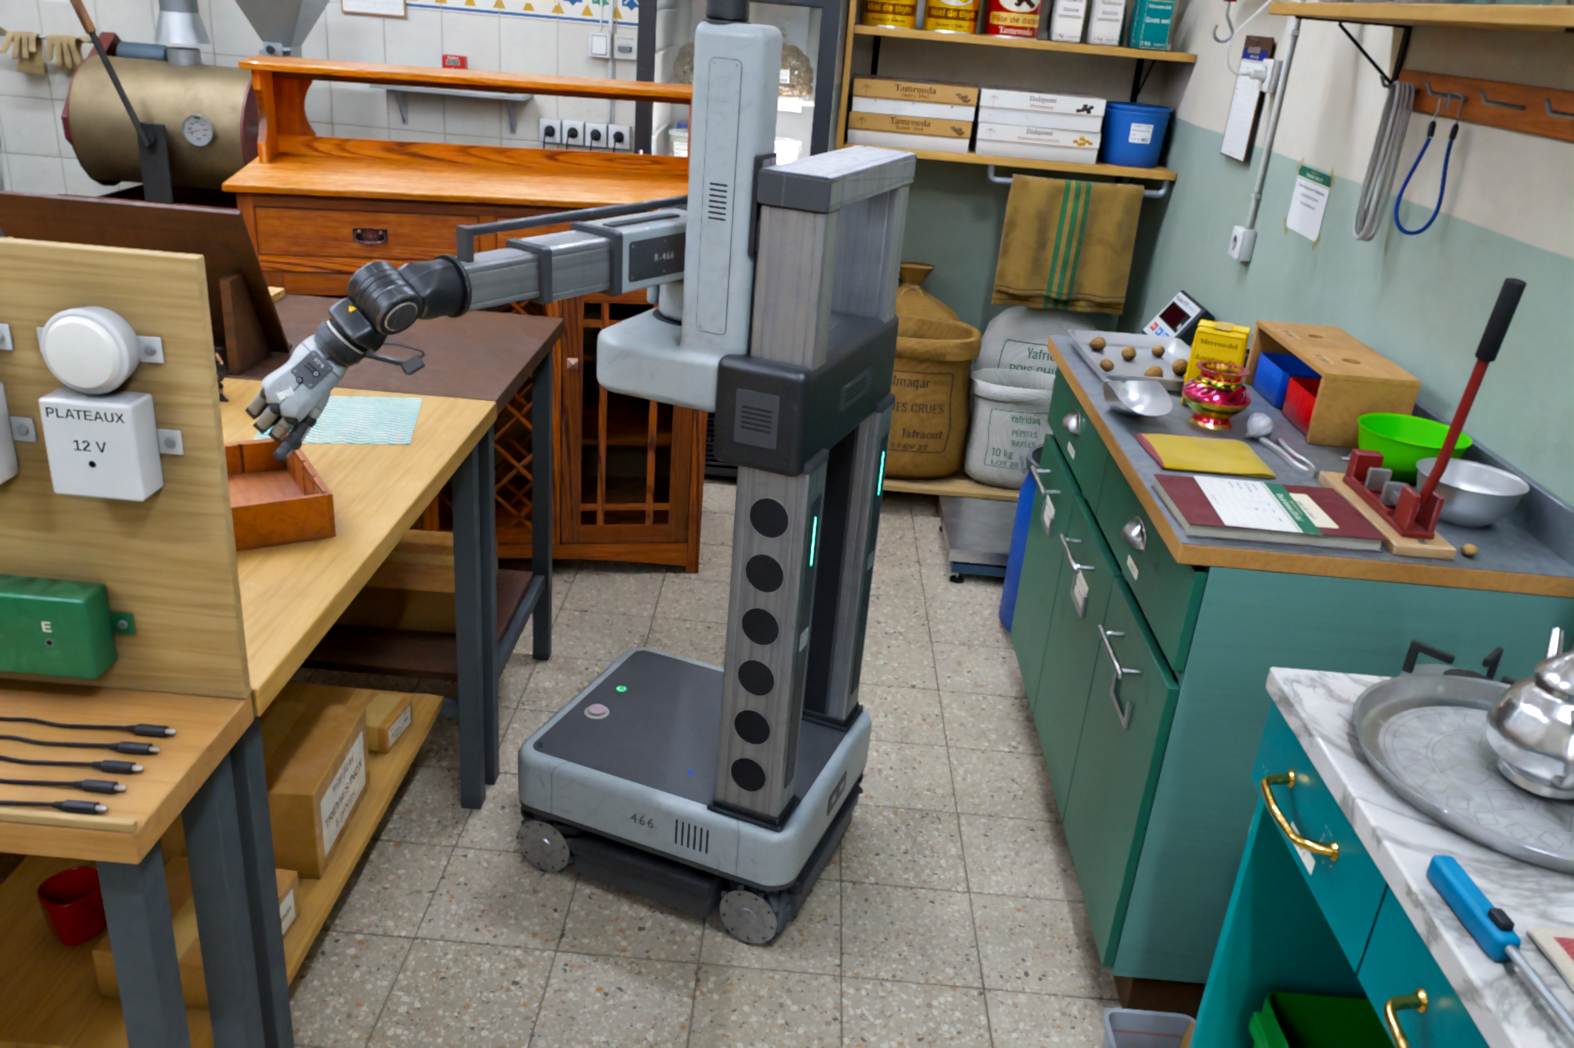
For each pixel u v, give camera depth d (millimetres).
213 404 1148
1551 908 1068
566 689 2950
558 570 3533
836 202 1725
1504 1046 932
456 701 2428
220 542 1202
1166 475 1951
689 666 2581
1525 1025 937
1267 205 3173
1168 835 1961
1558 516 1835
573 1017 2024
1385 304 2480
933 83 4033
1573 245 1885
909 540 3930
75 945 1737
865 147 2061
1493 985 974
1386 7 2011
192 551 1207
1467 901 1032
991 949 2249
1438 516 1782
